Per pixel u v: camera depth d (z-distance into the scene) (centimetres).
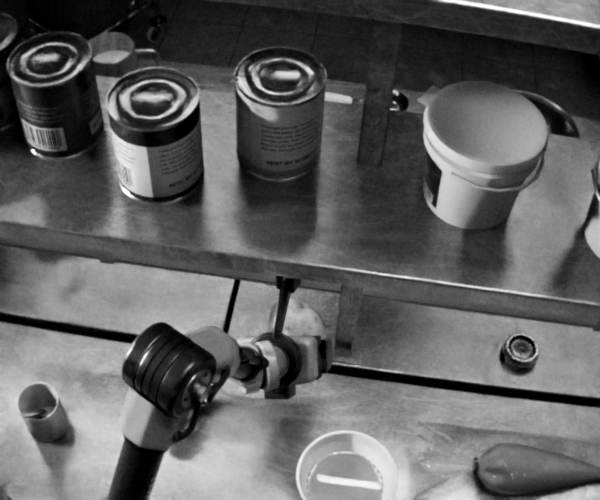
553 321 118.7
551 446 124.8
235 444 123.1
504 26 62.8
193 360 69.8
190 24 331.5
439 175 89.9
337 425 125.9
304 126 91.5
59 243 93.1
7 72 95.3
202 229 92.2
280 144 92.5
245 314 137.5
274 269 91.2
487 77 319.4
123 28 307.1
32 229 91.7
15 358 130.0
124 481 76.0
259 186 96.5
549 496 119.6
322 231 92.8
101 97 105.1
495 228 94.3
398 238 92.7
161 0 341.7
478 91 91.2
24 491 116.2
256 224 93.0
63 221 92.1
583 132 169.3
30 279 139.7
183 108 87.4
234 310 137.9
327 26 334.2
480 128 87.4
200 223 92.7
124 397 126.9
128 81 89.9
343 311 123.4
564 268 91.2
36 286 138.9
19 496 115.6
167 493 117.7
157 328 71.8
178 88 89.4
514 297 89.2
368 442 118.5
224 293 139.9
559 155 102.4
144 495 77.1
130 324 135.2
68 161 97.8
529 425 127.0
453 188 89.5
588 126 170.6
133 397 71.8
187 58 317.7
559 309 89.8
